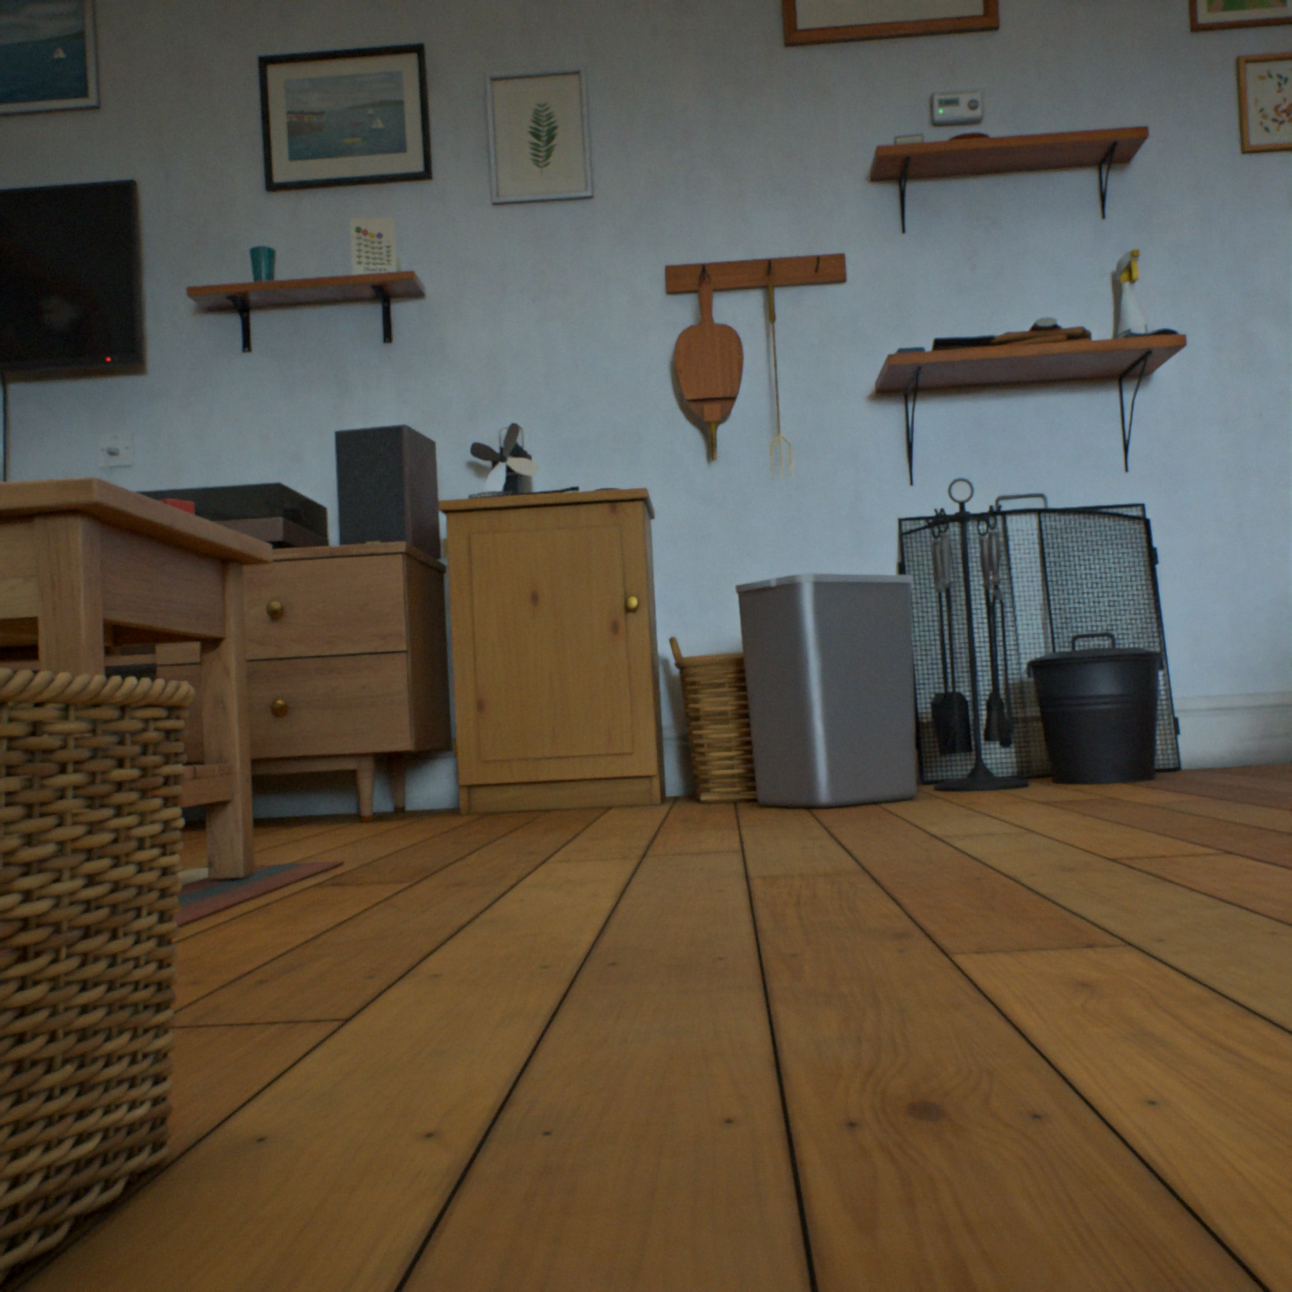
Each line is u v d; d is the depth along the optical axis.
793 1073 0.670
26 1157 0.458
